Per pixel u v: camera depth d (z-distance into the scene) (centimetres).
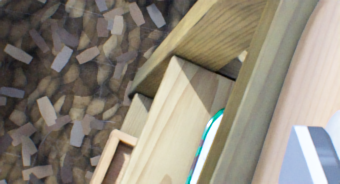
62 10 121.7
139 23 123.7
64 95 119.7
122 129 113.1
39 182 116.8
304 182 17.3
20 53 119.1
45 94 119.2
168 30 124.6
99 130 119.9
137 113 113.9
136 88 112.7
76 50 121.2
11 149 116.9
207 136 81.2
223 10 67.5
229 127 37.2
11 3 120.3
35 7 121.0
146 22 124.1
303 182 17.4
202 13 71.5
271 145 35.5
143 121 113.9
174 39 86.3
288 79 36.7
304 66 36.2
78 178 118.2
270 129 36.5
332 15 36.9
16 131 117.4
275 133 35.6
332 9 36.9
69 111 119.5
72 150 118.6
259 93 37.4
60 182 117.5
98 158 119.0
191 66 86.9
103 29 122.3
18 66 119.0
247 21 67.7
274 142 35.4
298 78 36.1
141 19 123.8
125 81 121.9
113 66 121.9
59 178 117.6
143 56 123.1
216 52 80.1
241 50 76.2
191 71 86.8
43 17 121.0
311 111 35.9
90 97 120.4
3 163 116.3
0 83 118.1
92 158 118.8
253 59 38.5
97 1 122.9
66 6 121.9
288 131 35.6
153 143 84.7
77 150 118.8
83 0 122.6
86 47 121.5
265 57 37.7
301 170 17.5
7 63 118.8
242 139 36.8
